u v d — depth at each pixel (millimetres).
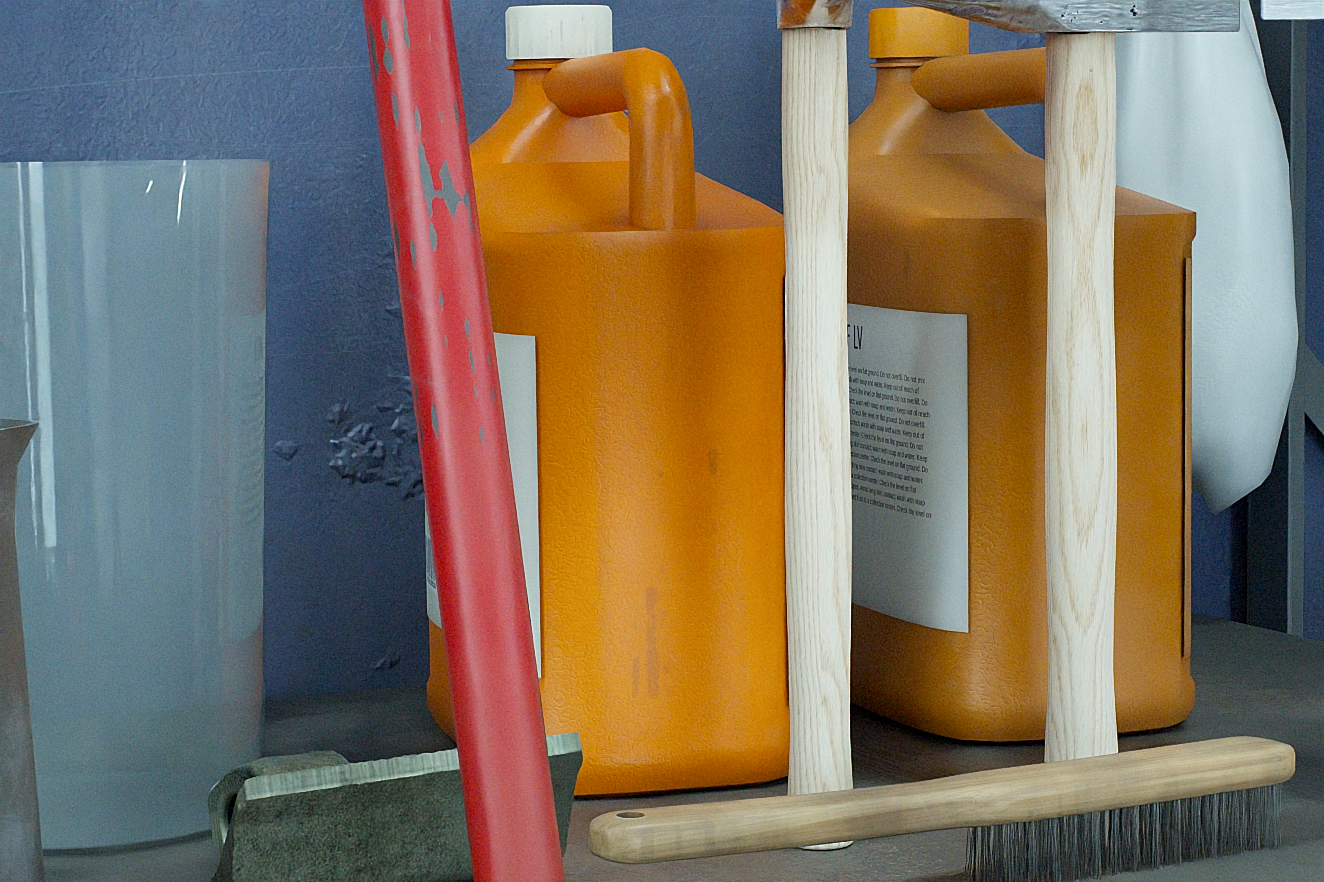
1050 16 1157
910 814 998
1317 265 1633
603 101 1202
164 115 1357
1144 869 1049
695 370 1156
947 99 1335
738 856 1075
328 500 1405
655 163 1146
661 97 1148
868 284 1295
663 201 1147
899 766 1218
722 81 1473
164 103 1357
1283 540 1582
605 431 1149
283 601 1400
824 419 1066
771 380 1167
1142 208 1259
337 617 1412
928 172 1323
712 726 1171
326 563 1408
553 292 1144
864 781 1192
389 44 898
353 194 1398
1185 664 1283
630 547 1156
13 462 896
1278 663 1432
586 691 1158
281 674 1403
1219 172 1456
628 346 1148
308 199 1389
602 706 1159
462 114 904
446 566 884
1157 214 1248
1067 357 1179
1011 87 1276
